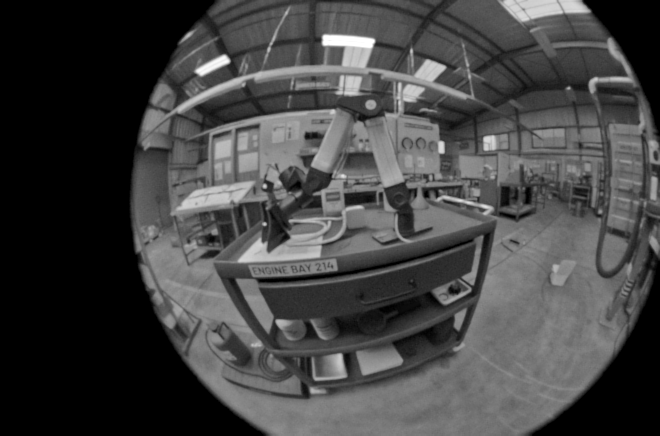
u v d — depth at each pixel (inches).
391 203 16.83
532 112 224.33
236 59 82.17
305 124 75.42
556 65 104.86
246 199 47.28
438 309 20.42
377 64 203.36
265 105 227.22
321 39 123.96
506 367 16.61
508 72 192.27
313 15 74.20
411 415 10.17
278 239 12.69
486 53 154.33
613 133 34.61
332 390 13.74
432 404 12.47
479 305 40.35
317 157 14.96
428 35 142.17
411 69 220.93
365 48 163.65
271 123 66.51
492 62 165.82
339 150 15.90
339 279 11.20
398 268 13.07
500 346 23.37
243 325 22.38
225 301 26.85
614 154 38.75
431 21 102.75
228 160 64.35
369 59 187.99
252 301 33.80
